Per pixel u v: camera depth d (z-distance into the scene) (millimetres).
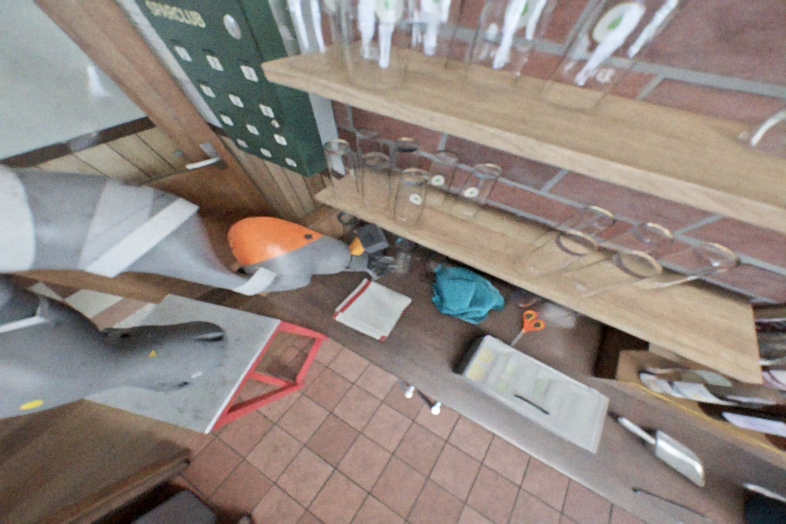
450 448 1229
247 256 356
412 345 714
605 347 724
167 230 253
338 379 1388
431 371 674
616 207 441
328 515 1069
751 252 398
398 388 1377
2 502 1042
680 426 626
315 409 1298
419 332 738
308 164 707
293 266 376
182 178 994
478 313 747
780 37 227
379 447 1217
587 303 441
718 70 260
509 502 1122
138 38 651
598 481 554
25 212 186
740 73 254
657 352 599
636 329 416
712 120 280
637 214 434
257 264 358
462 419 1304
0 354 318
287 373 1393
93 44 614
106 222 220
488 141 254
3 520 1012
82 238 213
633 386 618
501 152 457
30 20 643
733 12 228
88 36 600
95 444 1169
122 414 1243
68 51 717
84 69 759
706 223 394
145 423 1226
